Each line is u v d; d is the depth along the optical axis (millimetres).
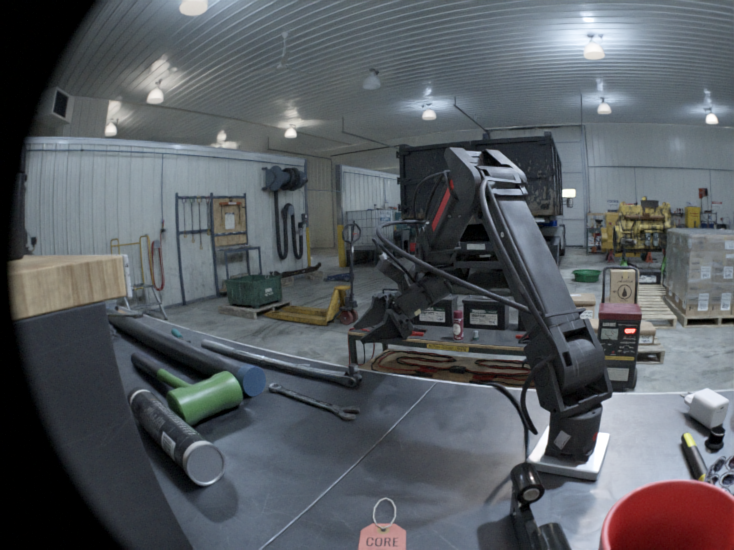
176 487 296
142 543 165
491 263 5701
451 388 614
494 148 5424
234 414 495
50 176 3137
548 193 5168
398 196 13838
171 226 5522
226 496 305
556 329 381
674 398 476
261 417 496
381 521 299
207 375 607
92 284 177
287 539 259
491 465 391
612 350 2306
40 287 135
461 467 391
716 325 3480
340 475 374
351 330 2843
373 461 406
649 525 194
